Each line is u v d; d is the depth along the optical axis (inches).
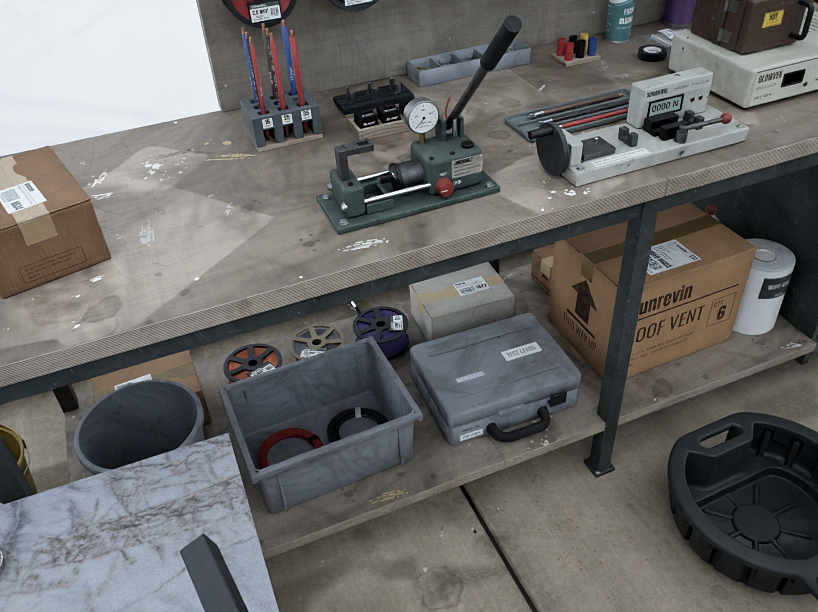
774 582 63.24
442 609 67.03
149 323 44.84
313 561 71.46
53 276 48.58
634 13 79.15
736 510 73.04
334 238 50.98
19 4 70.15
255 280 47.67
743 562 62.86
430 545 72.17
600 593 67.45
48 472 81.62
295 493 65.90
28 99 75.08
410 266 50.13
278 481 63.67
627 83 68.52
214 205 55.21
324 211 53.30
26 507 44.15
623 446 80.40
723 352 79.67
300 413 75.20
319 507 66.83
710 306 76.12
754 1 59.87
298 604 68.10
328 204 53.59
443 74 70.31
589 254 74.05
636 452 79.68
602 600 66.93
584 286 75.77
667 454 79.27
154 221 53.88
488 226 51.17
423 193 54.12
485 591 68.17
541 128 53.33
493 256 54.48
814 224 76.00
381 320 82.28
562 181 55.38
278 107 61.30
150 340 45.46
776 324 82.70
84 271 49.41
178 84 79.94
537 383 71.48
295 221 52.92
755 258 78.22
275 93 61.41
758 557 62.69
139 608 38.77
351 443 64.20
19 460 69.30
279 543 64.15
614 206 54.40
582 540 71.76
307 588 69.29
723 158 56.84
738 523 71.90
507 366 73.50
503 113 64.91
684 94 58.45
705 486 73.95
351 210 51.44
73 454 73.14
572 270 77.03
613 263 72.75
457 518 74.39
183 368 75.09
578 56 72.65
